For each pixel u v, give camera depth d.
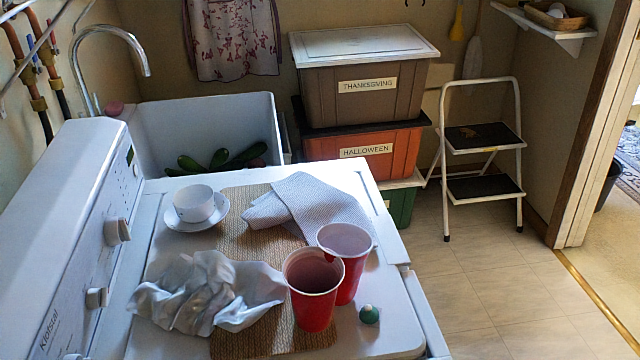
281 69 2.265
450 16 2.246
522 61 2.321
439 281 2.089
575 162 1.984
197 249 0.938
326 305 0.708
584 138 1.914
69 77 1.425
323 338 0.746
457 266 2.163
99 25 1.279
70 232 0.749
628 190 2.595
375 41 1.984
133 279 0.891
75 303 0.704
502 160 2.630
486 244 2.280
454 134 2.261
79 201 0.814
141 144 1.677
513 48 2.385
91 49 1.640
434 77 2.408
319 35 2.081
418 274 2.129
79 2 1.575
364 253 0.733
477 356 1.767
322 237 0.793
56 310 0.643
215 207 0.998
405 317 0.781
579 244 2.240
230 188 1.107
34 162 1.157
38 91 1.103
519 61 2.348
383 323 0.772
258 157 1.890
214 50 2.148
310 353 0.729
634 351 1.762
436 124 2.562
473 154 2.709
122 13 2.024
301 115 2.133
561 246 2.229
